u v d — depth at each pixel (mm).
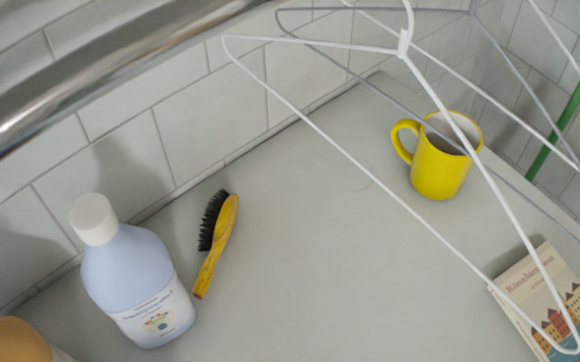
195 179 638
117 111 468
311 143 682
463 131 602
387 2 663
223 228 561
